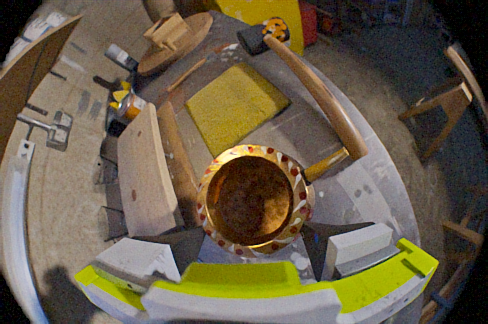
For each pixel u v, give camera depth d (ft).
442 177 1.519
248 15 2.242
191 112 0.972
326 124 0.650
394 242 0.405
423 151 1.993
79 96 1.270
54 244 0.523
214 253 0.730
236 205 0.648
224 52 1.026
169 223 0.661
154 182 0.749
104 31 1.777
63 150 0.920
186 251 0.293
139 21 2.141
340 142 0.610
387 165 0.495
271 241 0.326
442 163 1.555
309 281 0.531
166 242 0.259
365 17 2.414
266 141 0.750
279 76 0.795
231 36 1.058
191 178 0.827
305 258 0.570
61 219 0.703
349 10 2.731
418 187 1.981
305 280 0.540
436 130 1.720
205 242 0.764
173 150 0.926
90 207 1.077
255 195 0.638
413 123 2.204
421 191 1.912
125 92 1.444
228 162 0.411
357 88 3.055
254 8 2.090
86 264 0.731
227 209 0.627
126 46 2.584
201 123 0.915
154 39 1.043
